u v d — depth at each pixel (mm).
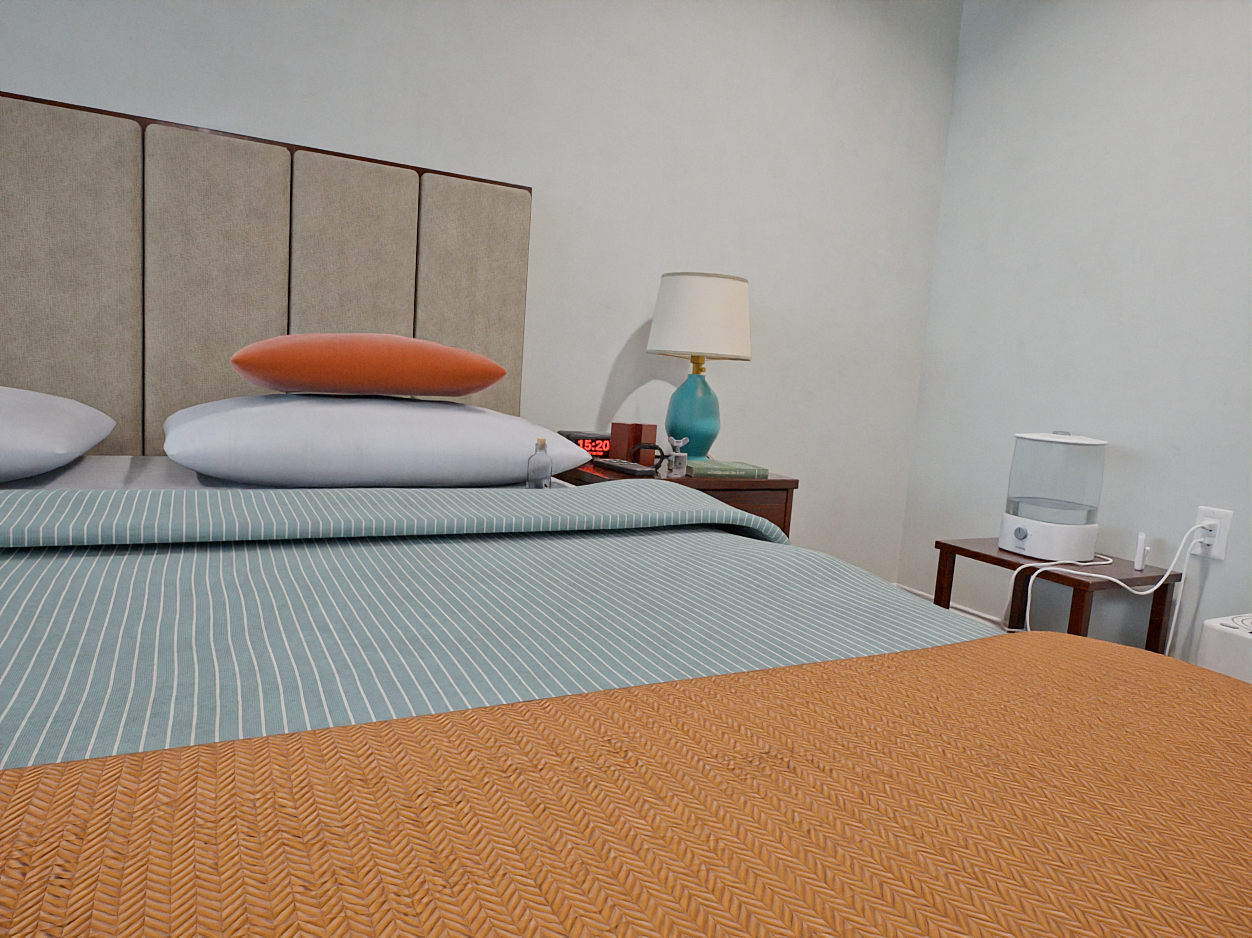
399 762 373
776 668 539
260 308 1643
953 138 2494
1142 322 1991
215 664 502
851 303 2428
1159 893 316
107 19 1508
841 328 2424
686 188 2117
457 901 281
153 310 1558
